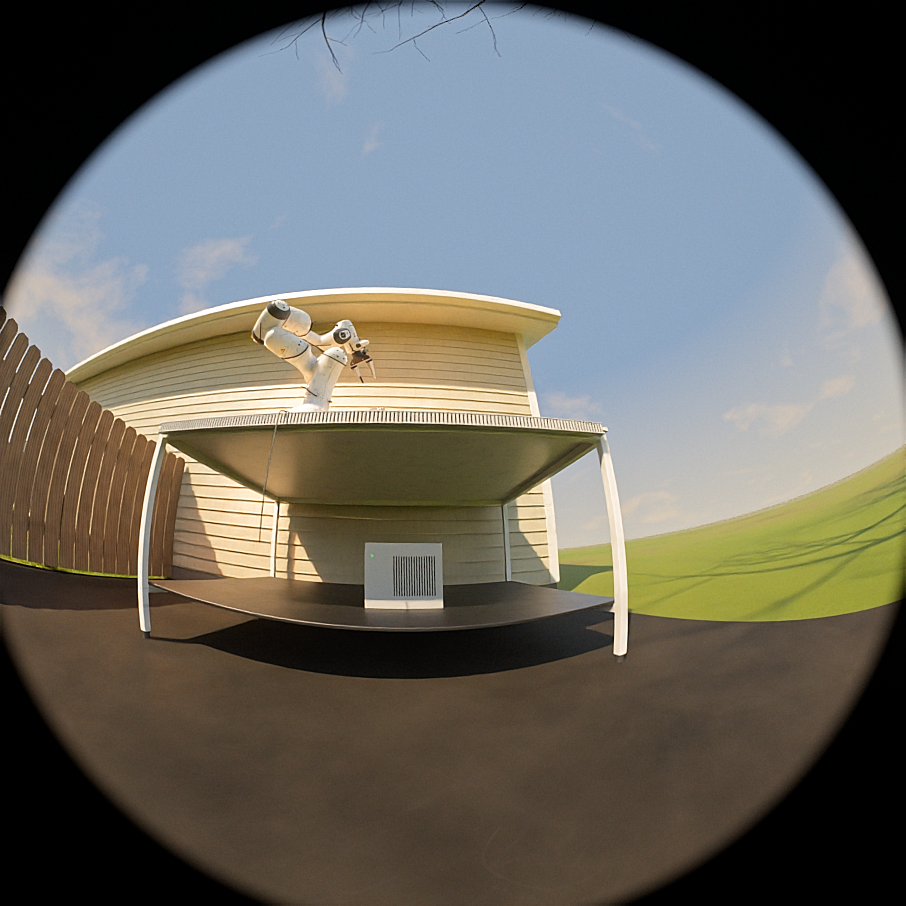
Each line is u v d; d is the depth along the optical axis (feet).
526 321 8.627
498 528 7.253
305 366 3.268
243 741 0.854
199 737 0.659
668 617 3.114
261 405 7.390
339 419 2.598
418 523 7.020
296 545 6.351
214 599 2.197
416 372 8.499
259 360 7.911
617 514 2.756
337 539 6.570
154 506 4.804
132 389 6.669
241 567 5.861
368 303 7.652
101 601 1.570
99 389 6.199
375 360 8.465
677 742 0.658
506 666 2.765
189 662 1.587
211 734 0.758
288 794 0.537
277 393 7.602
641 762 0.650
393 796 0.720
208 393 7.221
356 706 1.779
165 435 2.399
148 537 2.040
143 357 7.231
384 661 3.009
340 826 0.410
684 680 1.320
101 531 2.698
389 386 8.190
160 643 1.630
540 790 0.704
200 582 2.910
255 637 3.065
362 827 0.436
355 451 3.557
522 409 8.607
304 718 1.409
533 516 7.491
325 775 0.802
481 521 7.270
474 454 3.787
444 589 5.248
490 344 9.390
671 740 0.707
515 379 8.992
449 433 2.865
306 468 4.164
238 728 0.971
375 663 2.912
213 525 6.036
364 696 1.995
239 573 5.782
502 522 7.336
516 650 3.303
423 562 3.427
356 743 1.220
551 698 1.819
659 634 2.597
